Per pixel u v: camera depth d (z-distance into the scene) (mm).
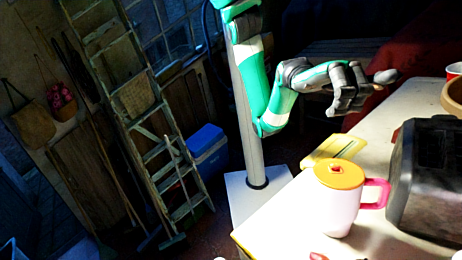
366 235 581
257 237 715
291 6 1799
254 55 833
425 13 1001
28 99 1697
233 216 1408
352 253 569
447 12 948
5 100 1642
